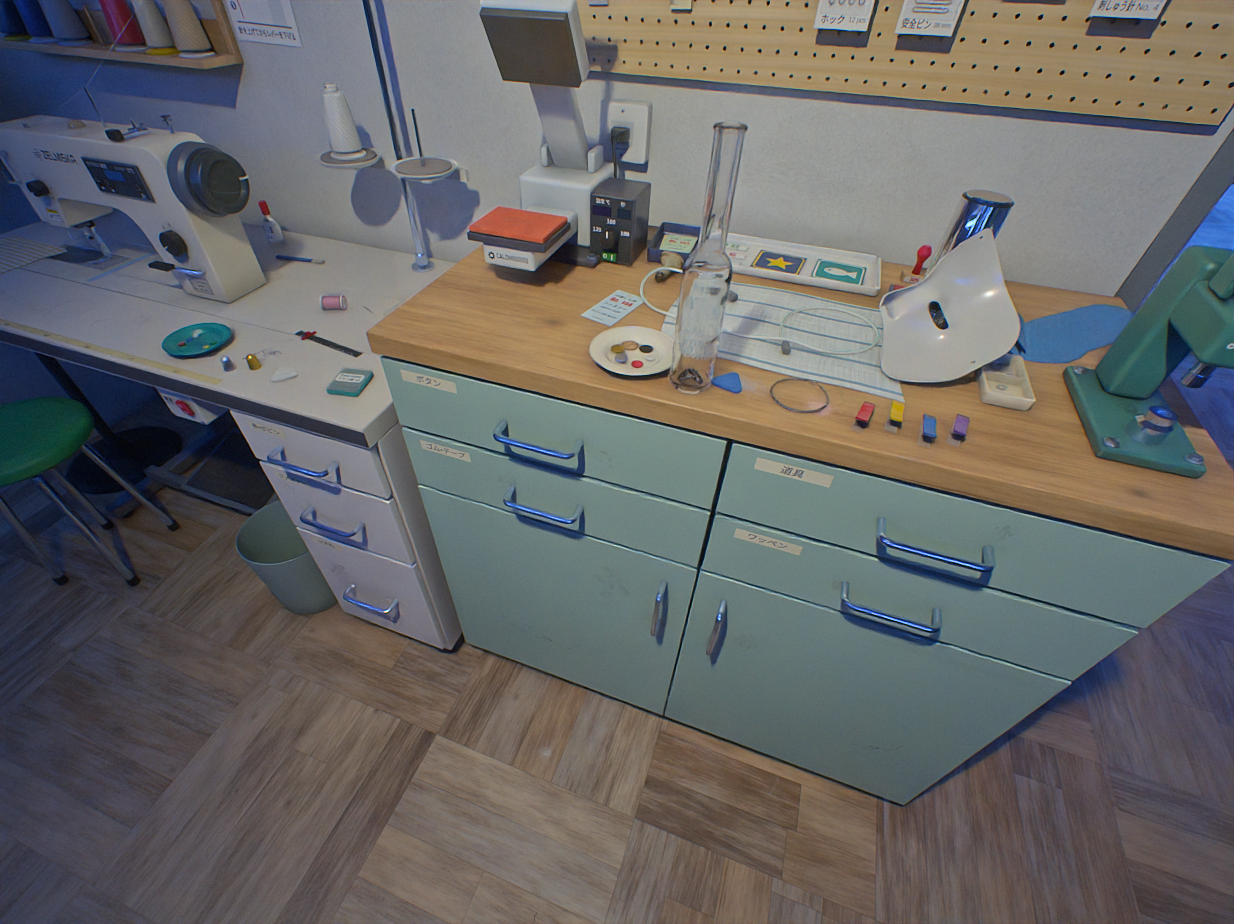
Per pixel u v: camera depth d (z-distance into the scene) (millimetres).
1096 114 702
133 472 1733
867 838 1083
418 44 946
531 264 762
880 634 758
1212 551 513
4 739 1187
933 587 668
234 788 1127
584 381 646
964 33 696
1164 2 608
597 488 765
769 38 765
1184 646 1392
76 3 1122
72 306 1033
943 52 714
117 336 961
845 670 840
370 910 991
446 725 1224
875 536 648
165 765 1156
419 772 1154
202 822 1084
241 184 947
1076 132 732
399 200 1159
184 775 1143
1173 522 508
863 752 981
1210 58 640
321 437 853
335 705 1251
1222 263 514
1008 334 630
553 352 689
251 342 954
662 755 1186
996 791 1147
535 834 1079
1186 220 749
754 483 659
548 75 713
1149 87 671
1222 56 647
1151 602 576
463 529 960
